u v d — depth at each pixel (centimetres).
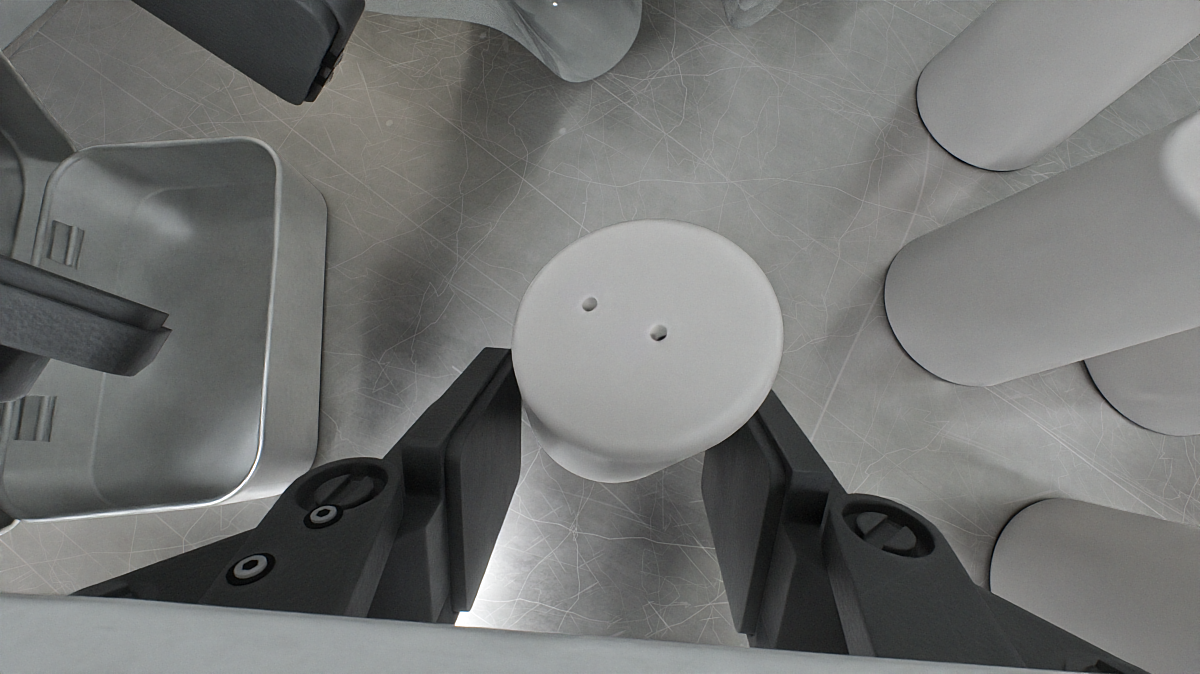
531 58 15.5
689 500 12.5
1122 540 10.3
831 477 5.7
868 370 13.6
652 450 5.1
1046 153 14.8
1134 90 16.3
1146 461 13.3
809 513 5.9
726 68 15.7
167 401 12.5
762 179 14.8
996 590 12.1
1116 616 9.6
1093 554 10.5
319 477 5.5
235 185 14.0
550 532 12.2
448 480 6.1
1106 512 11.4
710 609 11.9
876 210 14.8
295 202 12.3
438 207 14.1
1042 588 11.0
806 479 5.8
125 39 15.0
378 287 13.5
